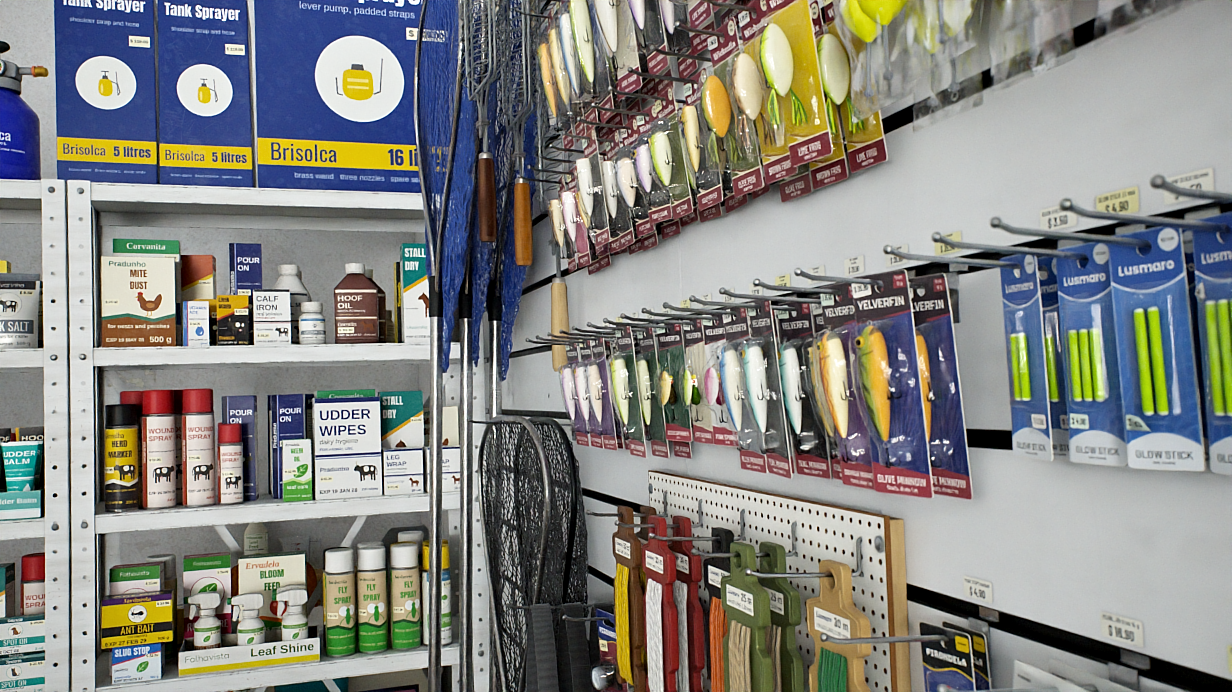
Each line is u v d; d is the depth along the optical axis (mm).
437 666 1718
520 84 1608
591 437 1337
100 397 2170
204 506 1973
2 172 1901
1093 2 551
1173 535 507
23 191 1879
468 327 1751
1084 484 562
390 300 3514
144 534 3249
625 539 1099
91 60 1953
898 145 724
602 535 1421
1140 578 527
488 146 1606
